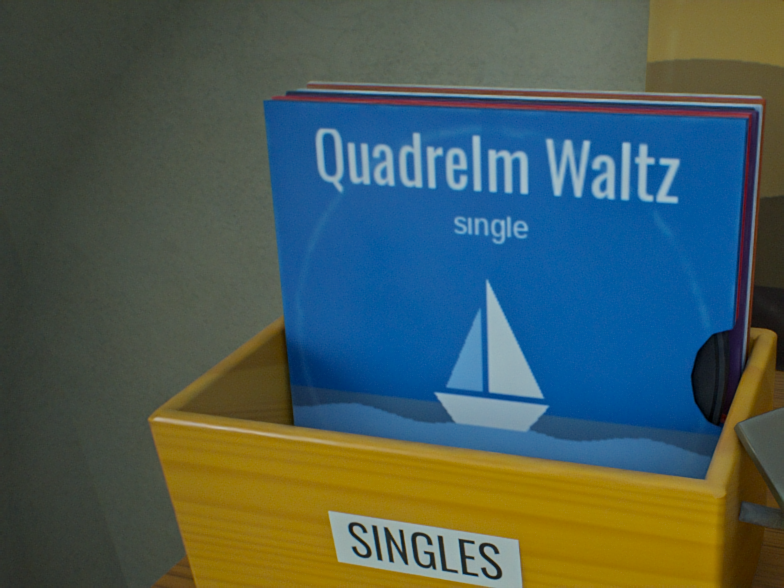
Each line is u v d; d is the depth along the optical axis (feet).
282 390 1.397
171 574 1.448
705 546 1.038
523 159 1.191
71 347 2.879
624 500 1.039
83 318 2.807
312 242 1.308
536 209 1.208
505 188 1.210
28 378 2.860
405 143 1.226
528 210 1.211
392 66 2.136
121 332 2.784
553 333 1.256
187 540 1.258
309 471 1.143
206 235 2.521
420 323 1.303
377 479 1.120
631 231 1.184
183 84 2.329
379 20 2.096
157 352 2.775
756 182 1.191
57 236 2.690
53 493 3.001
